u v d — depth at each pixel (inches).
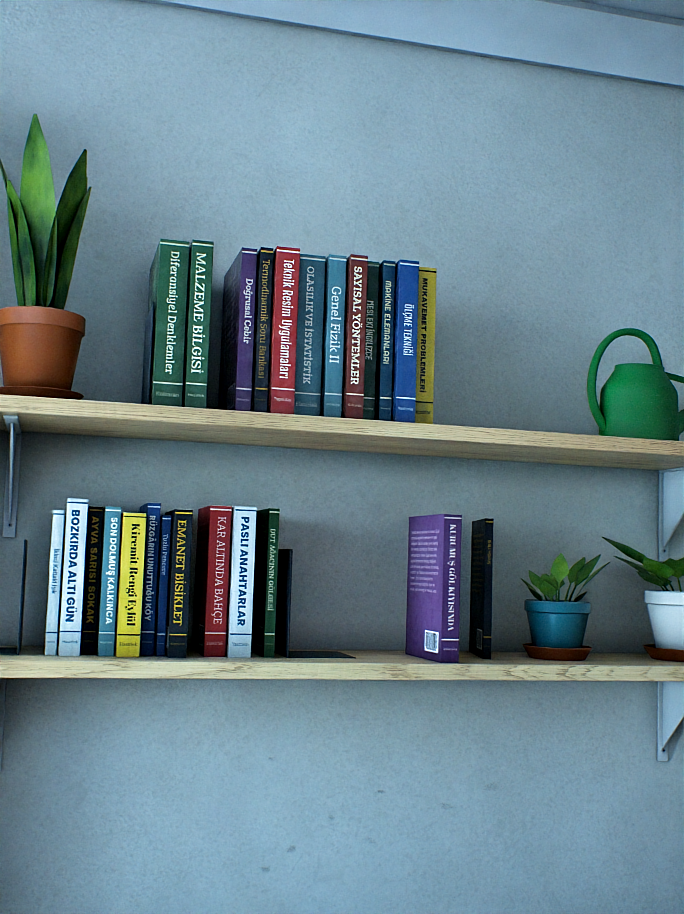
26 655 54.73
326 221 67.36
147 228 64.42
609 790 69.05
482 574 62.77
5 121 62.80
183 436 61.23
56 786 60.44
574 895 67.83
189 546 56.73
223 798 62.75
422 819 65.71
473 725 67.06
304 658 58.29
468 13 69.41
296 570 65.00
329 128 67.94
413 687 66.27
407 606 63.35
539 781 67.87
